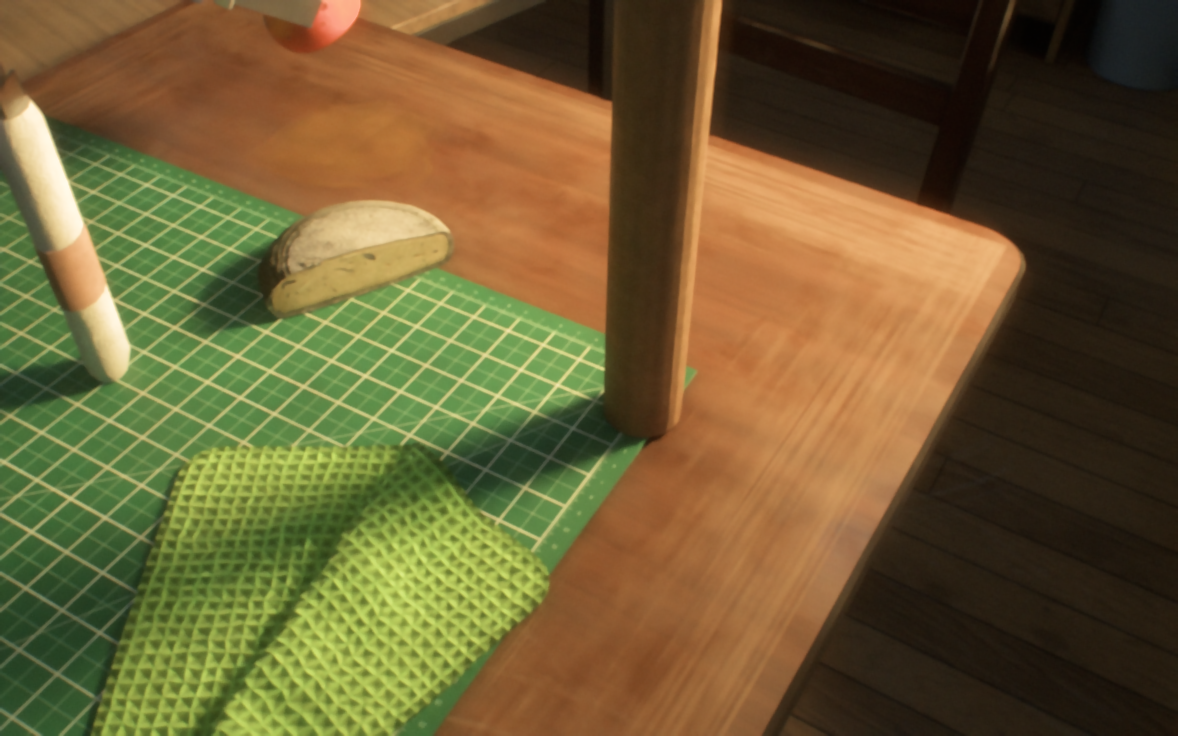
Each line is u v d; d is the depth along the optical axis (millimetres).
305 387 653
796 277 740
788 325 706
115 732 494
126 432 625
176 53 938
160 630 531
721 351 687
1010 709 1345
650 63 469
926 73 2435
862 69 1215
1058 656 1399
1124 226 2048
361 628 527
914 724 1329
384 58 938
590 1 1328
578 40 2514
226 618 537
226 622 535
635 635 542
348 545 554
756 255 756
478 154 837
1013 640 1414
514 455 618
